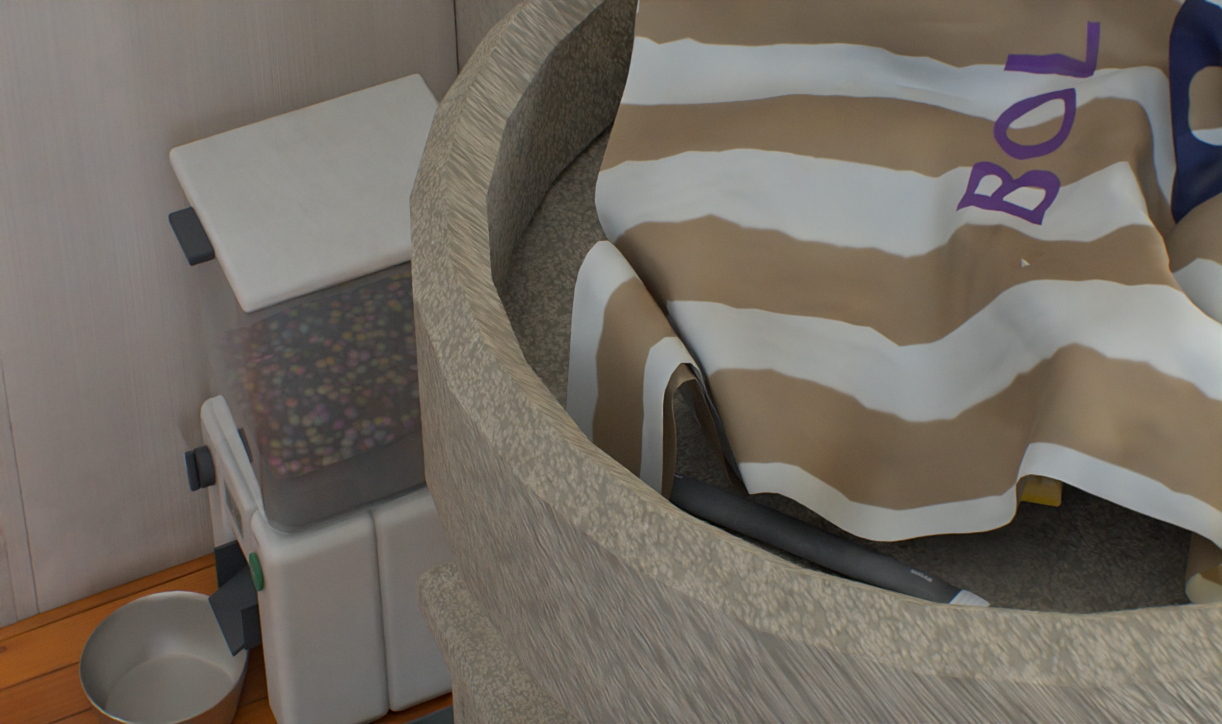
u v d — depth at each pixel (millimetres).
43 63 2222
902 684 686
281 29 2295
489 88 858
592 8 897
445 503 801
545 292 866
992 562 773
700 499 784
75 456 2387
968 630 684
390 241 2138
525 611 759
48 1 2202
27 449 2365
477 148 839
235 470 2279
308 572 2226
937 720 688
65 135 2256
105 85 2252
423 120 2250
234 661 2362
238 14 2273
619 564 716
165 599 2382
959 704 685
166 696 2359
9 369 2326
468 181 827
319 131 2245
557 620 748
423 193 825
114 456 2403
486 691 1151
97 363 2358
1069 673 678
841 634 690
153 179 2306
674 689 722
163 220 2325
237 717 2343
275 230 2153
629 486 724
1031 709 682
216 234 2154
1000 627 683
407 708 2334
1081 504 789
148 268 2339
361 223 2156
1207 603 694
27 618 2437
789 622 694
